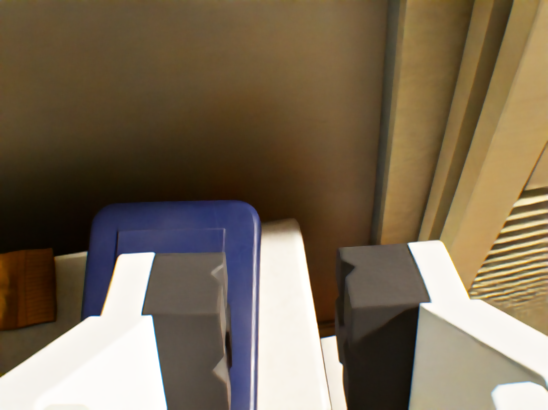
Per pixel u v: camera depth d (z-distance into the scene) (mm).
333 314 1391
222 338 84
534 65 402
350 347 85
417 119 626
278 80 628
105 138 673
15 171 701
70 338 77
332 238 1006
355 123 718
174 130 680
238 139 714
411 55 533
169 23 533
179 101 635
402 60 538
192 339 84
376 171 826
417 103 600
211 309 83
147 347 82
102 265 514
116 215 529
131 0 502
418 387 86
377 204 872
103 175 739
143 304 84
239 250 509
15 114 609
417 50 528
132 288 87
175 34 547
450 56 540
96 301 503
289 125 703
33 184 733
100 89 598
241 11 534
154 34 543
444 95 594
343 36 581
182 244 513
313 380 568
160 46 558
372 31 580
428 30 505
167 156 724
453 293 84
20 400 66
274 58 597
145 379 83
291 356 578
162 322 83
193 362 85
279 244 619
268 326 590
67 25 514
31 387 68
